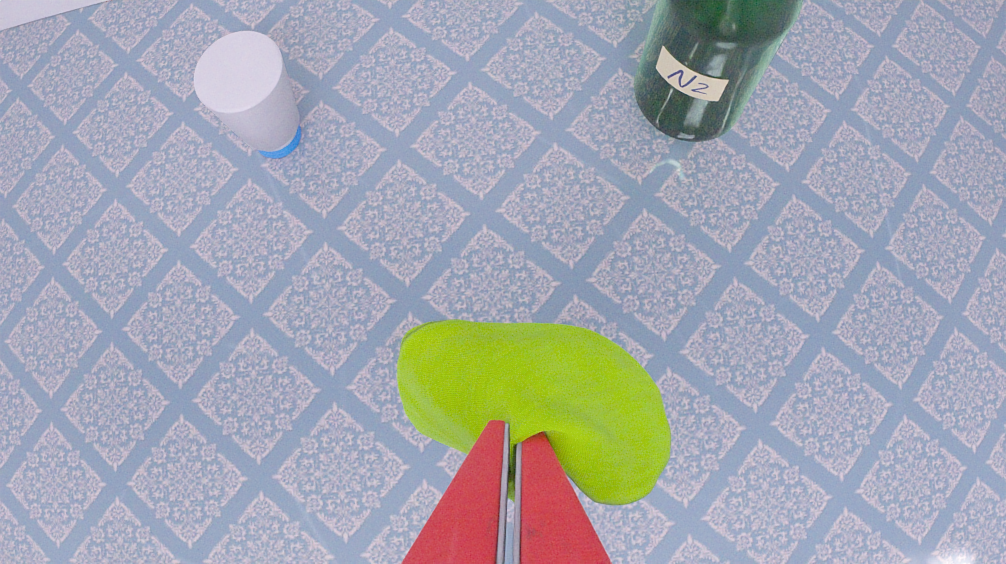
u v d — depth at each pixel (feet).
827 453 1.693
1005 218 1.815
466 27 1.972
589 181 1.862
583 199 1.852
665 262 1.810
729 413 1.723
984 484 1.656
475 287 1.808
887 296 1.776
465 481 0.536
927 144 1.868
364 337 1.787
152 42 1.999
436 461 1.717
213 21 2.006
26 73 1.998
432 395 0.778
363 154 1.894
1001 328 1.746
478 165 1.879
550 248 1.825
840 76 1.918
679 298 1.789
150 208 1.879
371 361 1.774
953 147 1.865
